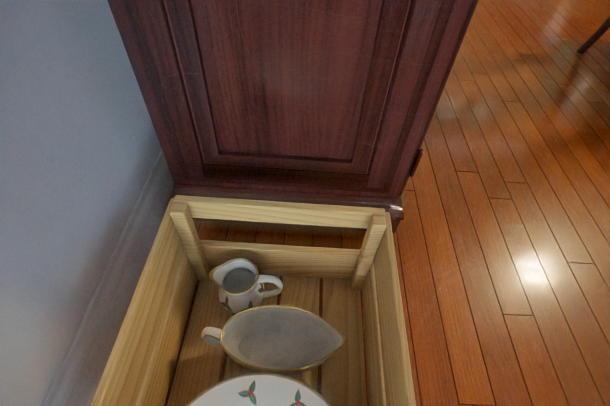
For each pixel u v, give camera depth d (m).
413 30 0.379
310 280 0.609
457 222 0.723
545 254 0.683
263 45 0.395
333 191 0.599
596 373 0.541
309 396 0.398
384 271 0.452
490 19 1.435
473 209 0.748
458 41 0.413
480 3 1.546
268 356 0.504
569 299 0.622
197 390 0.488
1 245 0.330
